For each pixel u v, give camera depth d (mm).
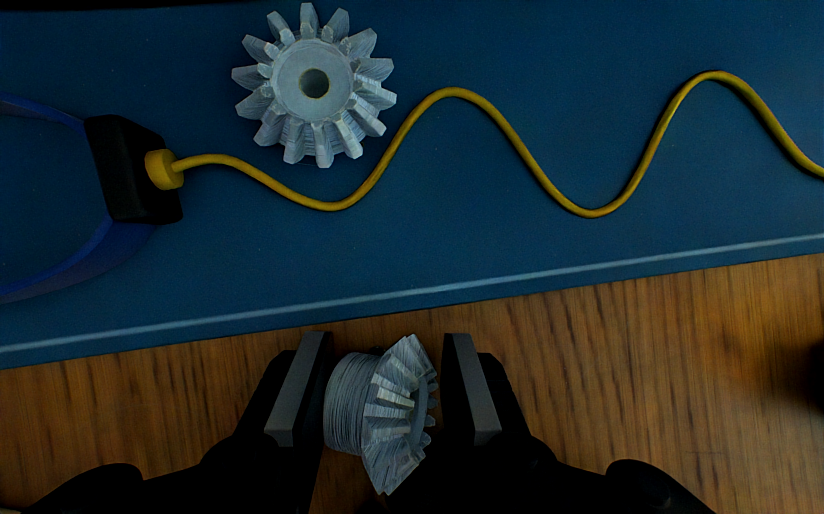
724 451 127
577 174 117
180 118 106
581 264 118
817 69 122
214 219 108
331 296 112
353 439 91
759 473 129
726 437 127
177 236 108
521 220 116
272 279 110
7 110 98
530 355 120
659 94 118
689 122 119
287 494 68
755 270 125
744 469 128
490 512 56
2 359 105
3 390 108
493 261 116
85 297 106
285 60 91
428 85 112
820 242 125
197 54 106
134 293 107
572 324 121
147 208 90
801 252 124
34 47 103
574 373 122
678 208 120
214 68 107
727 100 120
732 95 120
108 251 95
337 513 117
